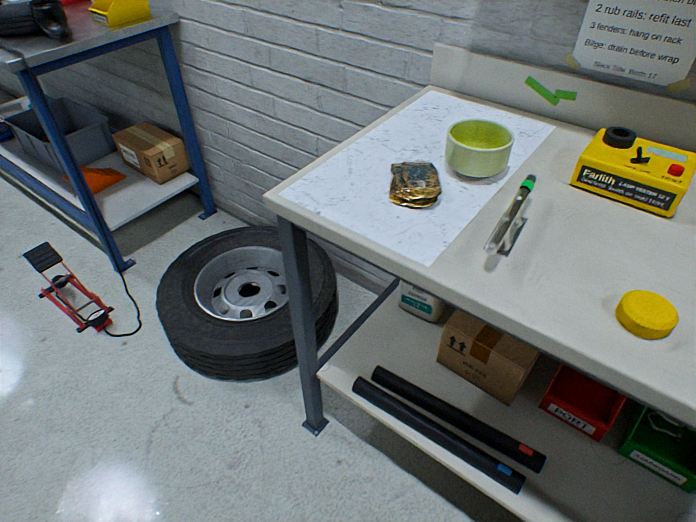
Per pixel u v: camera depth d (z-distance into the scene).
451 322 1.171
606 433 1.130
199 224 2.210
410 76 1.230
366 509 1.287
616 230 0.761
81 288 1.877
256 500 1.307
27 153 2.278
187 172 2.167
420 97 1.133
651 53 0.880
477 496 1.309
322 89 1.448
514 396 1.176
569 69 0.985
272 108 1.645
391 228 0.769
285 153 1.742
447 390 1.219
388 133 1.003
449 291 0.678
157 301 1.626
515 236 0.746
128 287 1.914
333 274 1.717
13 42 1.450
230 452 1.408
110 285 1.923
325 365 1.279
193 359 1.535
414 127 1.021
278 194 0.842
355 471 1.363
